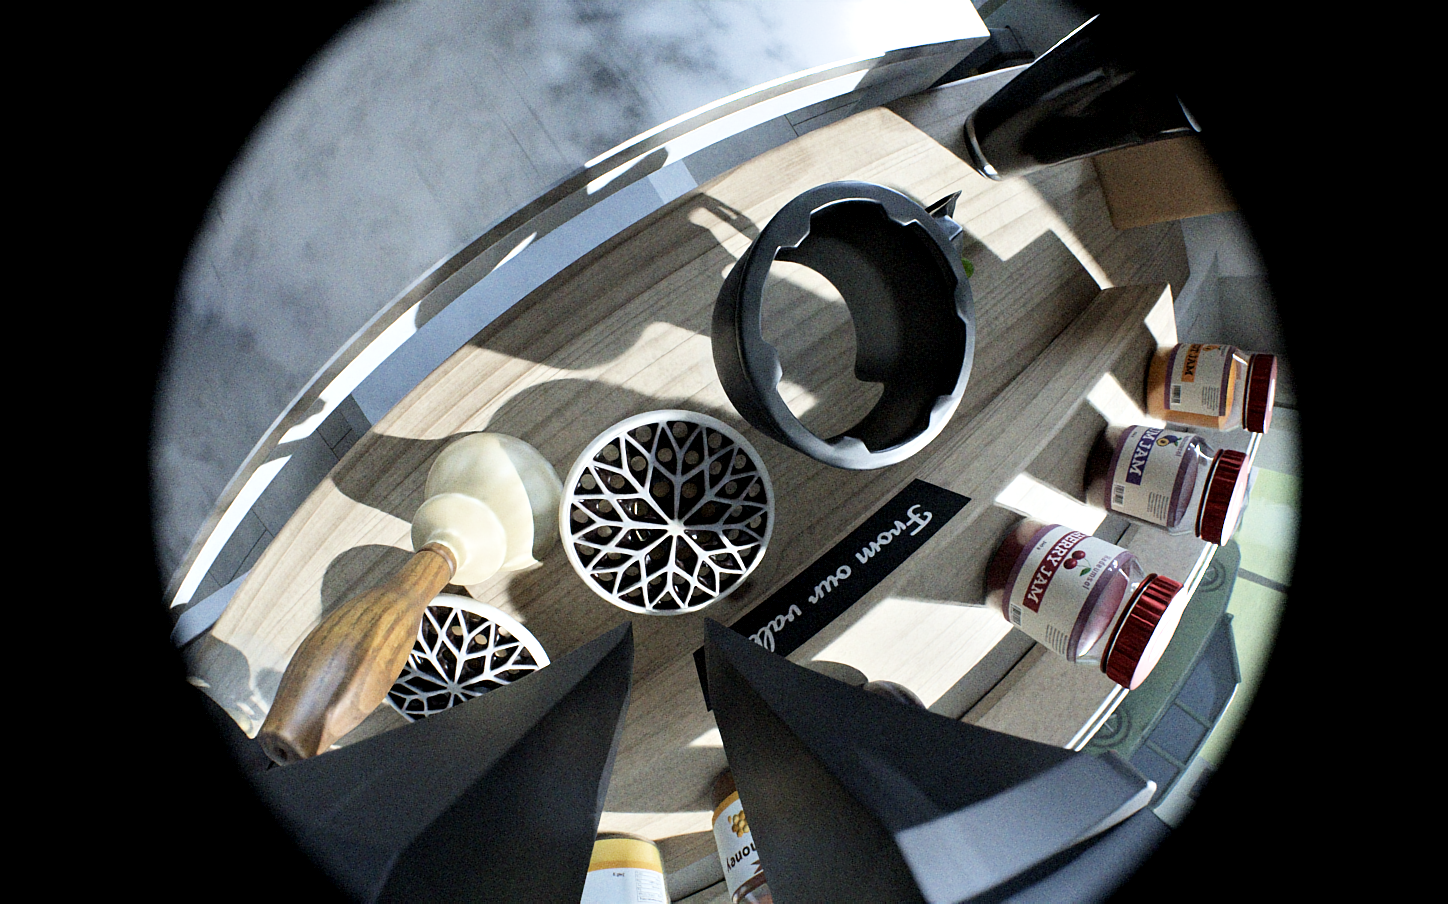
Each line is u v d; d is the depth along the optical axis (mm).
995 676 324
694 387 203
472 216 125
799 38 135
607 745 60
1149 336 213
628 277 181
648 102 130
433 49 98
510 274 537
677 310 192
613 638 73
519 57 110
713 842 205
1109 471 192
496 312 545
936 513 207
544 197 134
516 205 128
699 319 196
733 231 189
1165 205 207
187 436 100
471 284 162
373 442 164
